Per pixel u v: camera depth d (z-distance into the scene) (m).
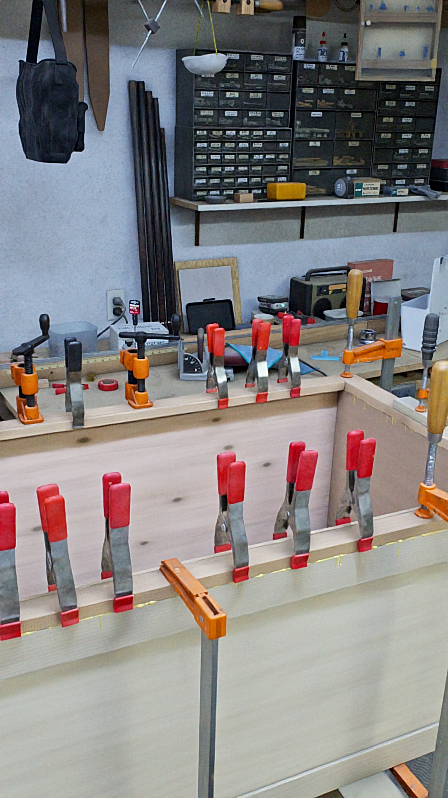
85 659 0.977
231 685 1.100
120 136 2.768
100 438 1.540
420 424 1.502
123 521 0.931
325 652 1.160
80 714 1.003
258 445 1.709
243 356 2.550
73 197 2.758
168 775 1.107
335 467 1.803
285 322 1.639
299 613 1.109
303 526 1.047
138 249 2.942
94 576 1.642
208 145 2.777
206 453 1.658
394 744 1.297
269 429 1.707
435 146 3.468
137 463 1.595
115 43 2.656
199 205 2.718
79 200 2.772
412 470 1.544
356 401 1.691
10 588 0.890
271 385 1.683
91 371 2.569
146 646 1.012
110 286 2.936
